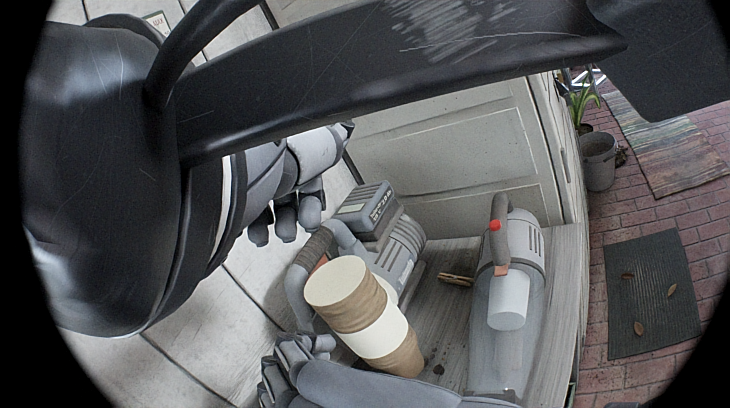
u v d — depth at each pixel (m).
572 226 0.521
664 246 1.018
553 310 0.399
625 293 0.983
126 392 0.251
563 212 0.574
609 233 1.309
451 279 0.550
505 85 0.498
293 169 0.116
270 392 0.118
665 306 0.795
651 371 0.625
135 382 0.271
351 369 0.107
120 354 0.272
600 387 0.718
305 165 0.122
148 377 0.293
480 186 0.625
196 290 0.411
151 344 0.321
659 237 1.076
